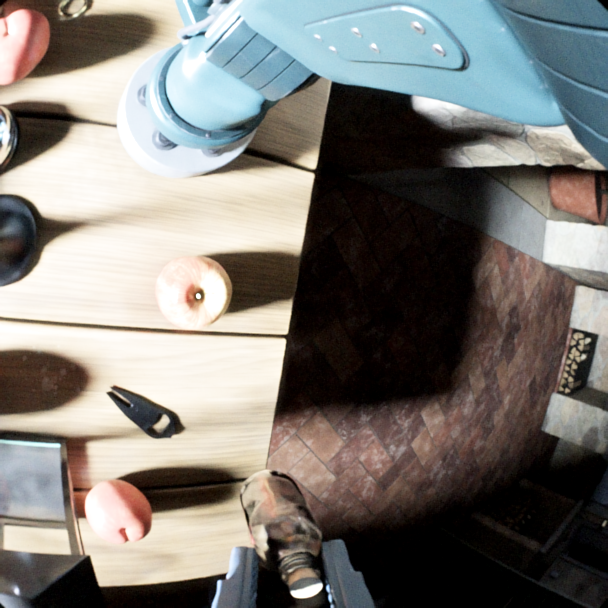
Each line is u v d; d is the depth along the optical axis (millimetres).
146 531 358
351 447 1725
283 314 490
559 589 2064
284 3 98
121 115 305
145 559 435
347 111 867
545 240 2542
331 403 1598
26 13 186
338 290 1506
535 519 3129
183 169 343
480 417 2408
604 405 2962
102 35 292
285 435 1499
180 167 341
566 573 2273
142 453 416
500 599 1750
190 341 429
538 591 1540
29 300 319
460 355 2078
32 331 326
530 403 2986
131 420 399
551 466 4135
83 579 185
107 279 365
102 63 304
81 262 346
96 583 200
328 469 1677
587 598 1779
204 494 473
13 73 219
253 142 423
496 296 2203
